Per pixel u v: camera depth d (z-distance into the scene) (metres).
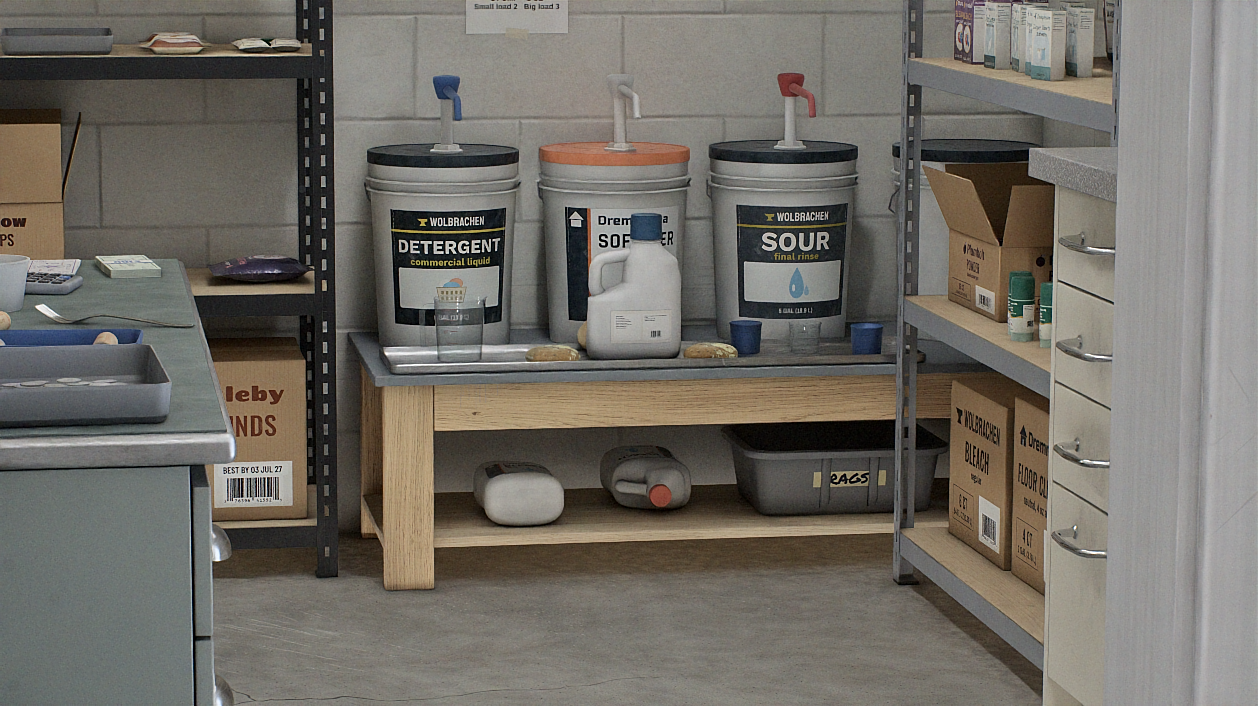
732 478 6.402
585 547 6.150
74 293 4.031
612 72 6.237
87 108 6.073
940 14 6.334
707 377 5.780
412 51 6.164
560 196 6.007
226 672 5.179
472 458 6.303
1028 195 5.369
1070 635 4.461
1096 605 4.344
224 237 6.154
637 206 5.973
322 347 5.812
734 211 6.065
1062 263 4.460
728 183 6.066
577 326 6.032
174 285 4.113
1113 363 1.921
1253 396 1.796
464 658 5.278
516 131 6.222
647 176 5.969
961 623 5.539
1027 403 5.364
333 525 5.865
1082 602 4.404
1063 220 4.451
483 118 6.207
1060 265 4.469
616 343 5.822
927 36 6.336
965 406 5.691
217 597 5.714
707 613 5.606
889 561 6.037
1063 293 4.459
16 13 6.024
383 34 6.149
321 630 5.469
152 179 6.114
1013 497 5.447
